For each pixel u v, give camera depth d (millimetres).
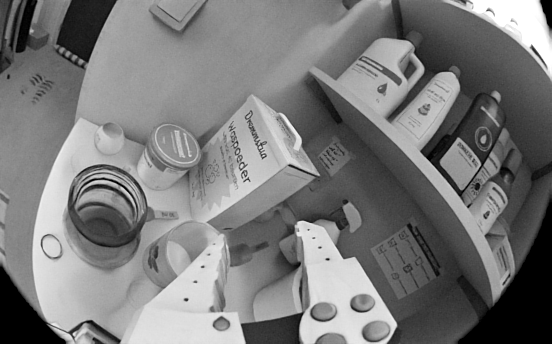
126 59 236
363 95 323
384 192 375
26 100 389
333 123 592
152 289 129
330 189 491
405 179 270
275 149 238
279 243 412
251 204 265
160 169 252
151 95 300
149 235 204
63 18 684
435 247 194
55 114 617
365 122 278
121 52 224
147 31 225
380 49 328
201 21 254
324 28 345
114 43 208
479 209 81
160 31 235
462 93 286
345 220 350
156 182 269
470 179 119
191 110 361
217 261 53
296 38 340
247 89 382
